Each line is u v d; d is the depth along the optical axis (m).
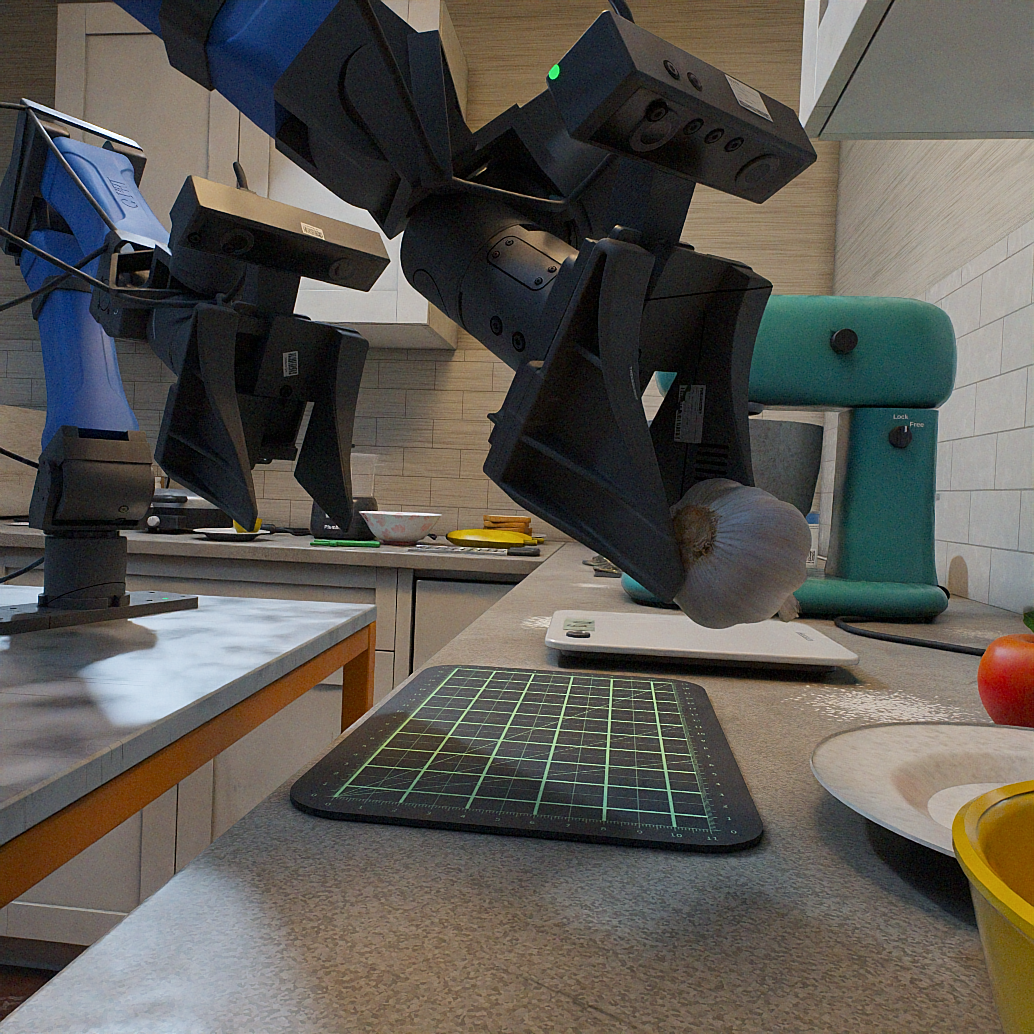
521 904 0.251
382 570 1.609
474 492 2.183
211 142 1.915
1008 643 0.449
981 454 1.152
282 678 0.603
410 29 0.353
